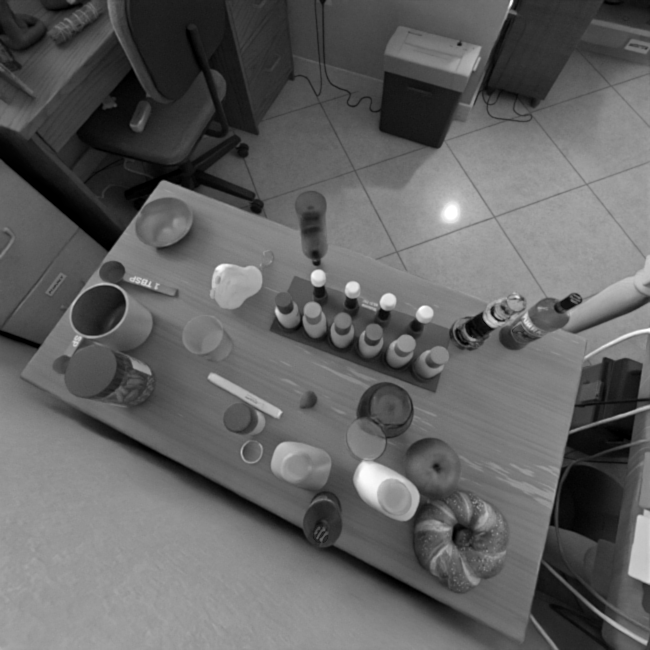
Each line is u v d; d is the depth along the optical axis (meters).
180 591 0.247
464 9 1.356
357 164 1.669
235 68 1.450
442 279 1.453
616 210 1.538
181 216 0.634
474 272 1.459
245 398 0.513
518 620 0.425
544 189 1.587
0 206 0.934
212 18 0.989
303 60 1.810
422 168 1.649
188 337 0.561
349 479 0.484
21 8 0.943
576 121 1.715
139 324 0.524
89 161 1.669
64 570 0.213
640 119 1.706
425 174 1.637
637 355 1.322
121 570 0.239
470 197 1.585
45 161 0.923
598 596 0.480
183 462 0.498
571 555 0.669
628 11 1.757
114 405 0.490
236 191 1.500
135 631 0.193
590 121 1.712
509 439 0.494
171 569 0.269
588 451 1.167
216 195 1.634
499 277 1.448
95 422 0.600
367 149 1.698
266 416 0.516
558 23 1.424
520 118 1.733
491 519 0.439
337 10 1.548
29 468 0.322
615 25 1.726
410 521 0.464
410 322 0.526
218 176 1.672
